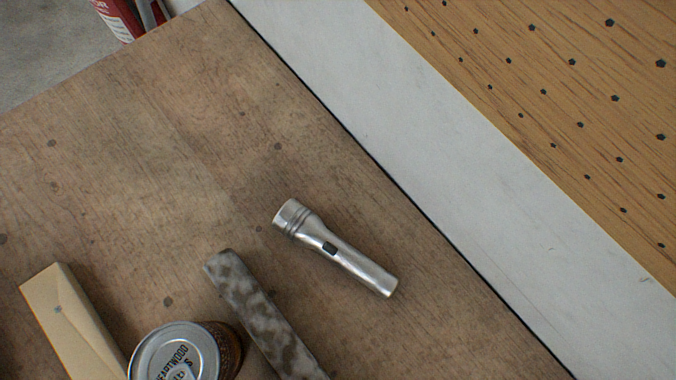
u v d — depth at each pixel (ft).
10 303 1.460
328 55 1.446
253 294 1.393
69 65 5.188
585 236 0.927
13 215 1.568
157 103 1.763
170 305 1.481
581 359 1.344
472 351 1.475
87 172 1.641
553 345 1.456
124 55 1.838
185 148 1.696
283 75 1.841
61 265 1.464
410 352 1.464
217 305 1.489
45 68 5.156
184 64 1.837
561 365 1.512
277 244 1.576
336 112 1.757
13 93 5.015
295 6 1.411
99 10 3.254
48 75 5.124
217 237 1.574
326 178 1.679
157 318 1.464
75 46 5.289
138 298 1.485
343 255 1.465
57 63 5.190
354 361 1.445
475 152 1.074
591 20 0.529
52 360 1.403
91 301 1.474
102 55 5.262
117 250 1.540
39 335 1.428
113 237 1.556
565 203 0.910
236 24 1.926
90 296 1.480
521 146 0.798
